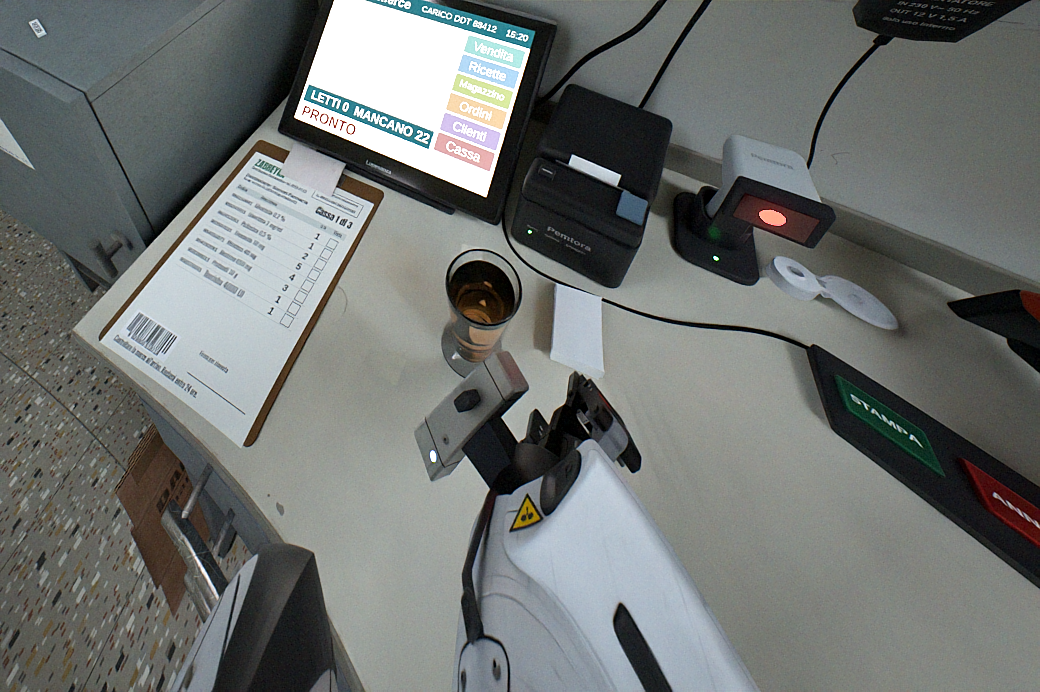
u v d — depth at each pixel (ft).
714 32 2.189
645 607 0.968
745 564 1.758
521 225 2.268
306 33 3.416
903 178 2.188
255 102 3.123
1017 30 1.827
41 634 3.928
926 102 2.008
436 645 1.623
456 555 1.689
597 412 1.288
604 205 2.022
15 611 3.998
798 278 2.195
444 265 2.295
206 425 1.887
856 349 2.127
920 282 2.328
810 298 2.196
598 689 0.945
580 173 2.140
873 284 2.292
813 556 1.797
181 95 2.549
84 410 4.481
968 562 1.872
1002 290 2.273
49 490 4.244
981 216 2.170
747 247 2.297
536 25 2.398
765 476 1.863
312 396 1.928
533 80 2.355
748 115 2.312
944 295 2.309
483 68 2.436
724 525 1.787
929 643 1.774
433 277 2.255
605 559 0.982
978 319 2.230
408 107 2.516
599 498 0.997
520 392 1.239
